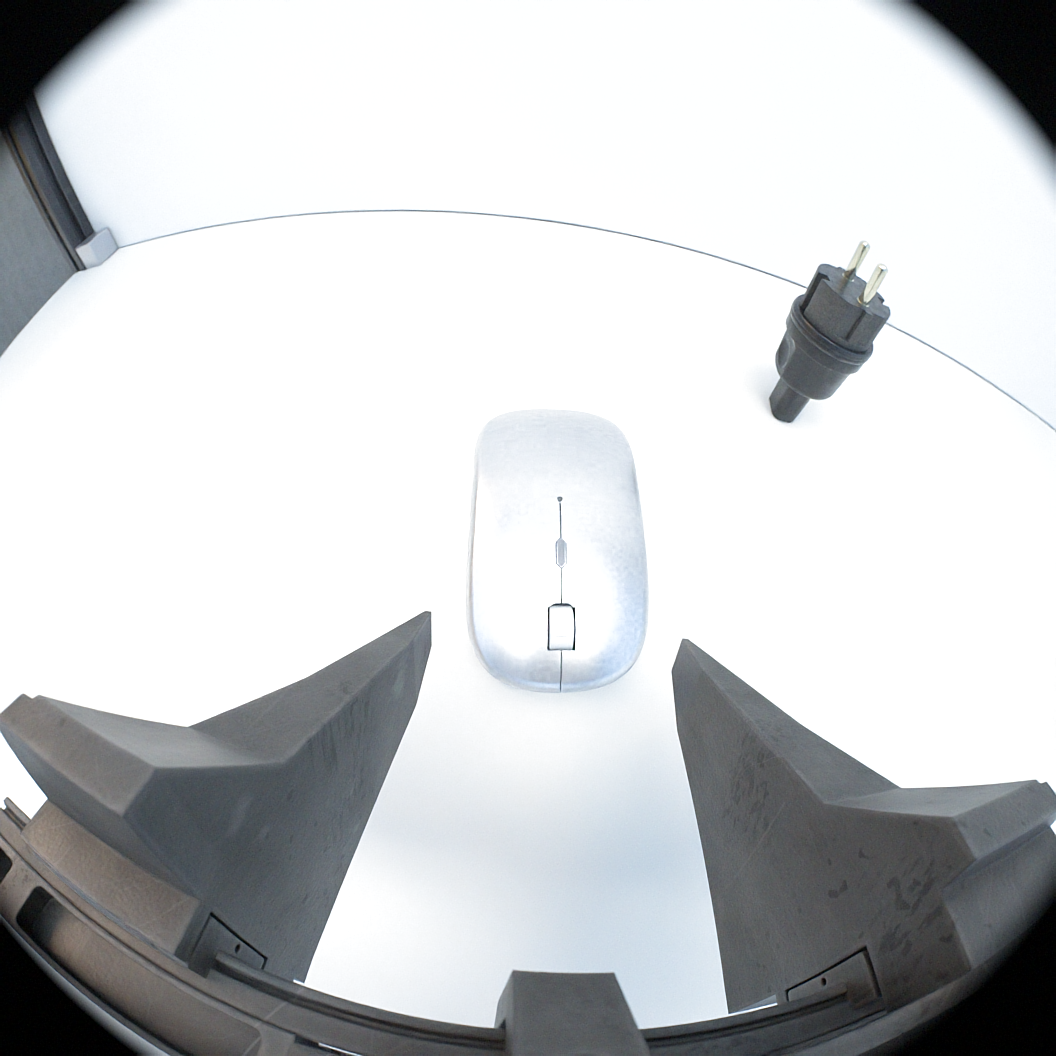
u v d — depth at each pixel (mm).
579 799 124
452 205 285
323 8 139
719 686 77
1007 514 179
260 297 241
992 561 163
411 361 207
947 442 202
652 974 93
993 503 182
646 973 93
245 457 181
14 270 458
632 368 208
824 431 196
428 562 160
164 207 289
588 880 111
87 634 137
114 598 146
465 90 200
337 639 146
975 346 228
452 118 220
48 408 205
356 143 242
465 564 160
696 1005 84
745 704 70
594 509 145
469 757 129
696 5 119
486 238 268
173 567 155
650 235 273
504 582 138
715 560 162
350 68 185
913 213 175
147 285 270
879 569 161
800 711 135
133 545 158
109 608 144
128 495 171
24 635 131
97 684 128
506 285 239
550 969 95
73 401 206
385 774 79
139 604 146
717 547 165
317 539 163
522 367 206
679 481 178
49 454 184
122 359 222
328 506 170
